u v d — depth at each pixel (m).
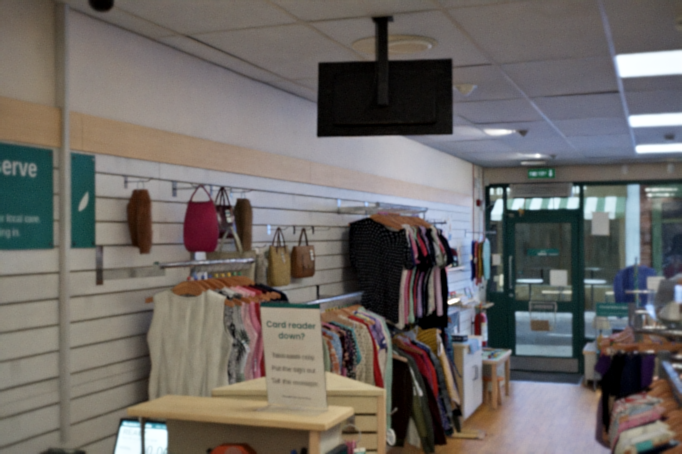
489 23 3.662
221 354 3.544
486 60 4.463
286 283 5.063
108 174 3.610
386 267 6.087
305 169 5.583
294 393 2.351
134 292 3.762
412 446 7.435
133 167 3.763
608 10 3.461
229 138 4.653
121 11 3.428
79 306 3.403
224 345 3.536
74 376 3.370
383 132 3.609
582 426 8.173
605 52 4.263
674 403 3.292
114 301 3.623
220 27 3.713
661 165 10.825
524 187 11.245
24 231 3.101
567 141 8.314
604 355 5.960
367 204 6.818
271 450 2.418
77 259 3.393
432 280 6.797
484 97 5.639
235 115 4.722
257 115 4.983
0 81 3.027
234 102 4.712
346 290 6.339
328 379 2.803
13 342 3.052
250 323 3.772
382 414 2.605
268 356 2.367
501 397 9.652
